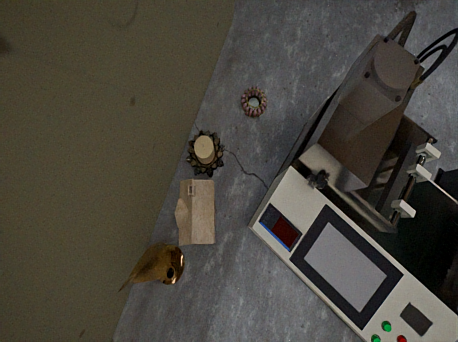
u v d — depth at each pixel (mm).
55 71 220
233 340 526
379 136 312
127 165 381
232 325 532
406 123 401
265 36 703
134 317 535
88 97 266
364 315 411
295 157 472
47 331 311
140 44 327
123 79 314
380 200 412
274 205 450
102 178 330
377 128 315
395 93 262
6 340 253
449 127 643
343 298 418
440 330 393
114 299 473
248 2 730
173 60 428
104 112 297
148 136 419
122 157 362
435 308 394
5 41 176
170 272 548
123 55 301
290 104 654
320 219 424
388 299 409
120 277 471
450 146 631
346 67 682
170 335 527
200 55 542
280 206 447
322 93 663
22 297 257
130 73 324
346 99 307
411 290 401
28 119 209
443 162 621
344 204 418
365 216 391
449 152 627
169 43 399
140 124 384
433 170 616
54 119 233
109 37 271
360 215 403
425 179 366
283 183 445
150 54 356
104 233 373
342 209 442
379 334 414
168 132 494
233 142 629
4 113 189
